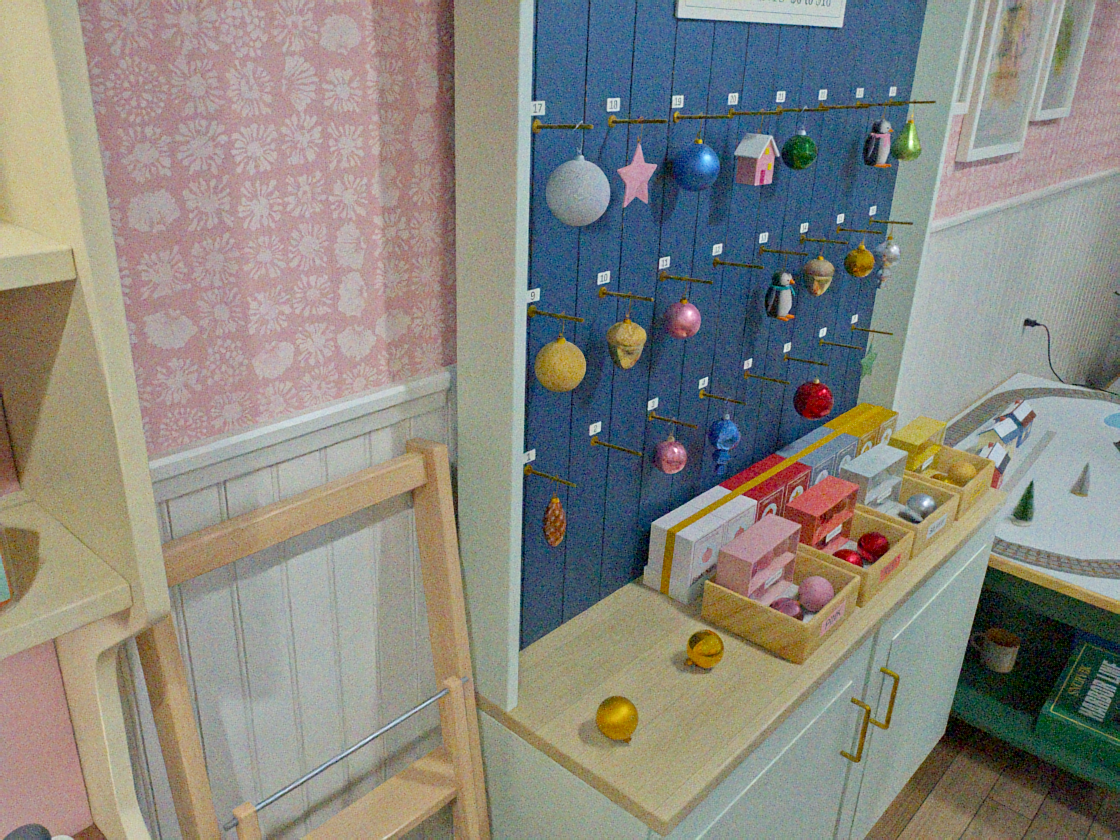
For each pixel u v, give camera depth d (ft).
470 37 3.365
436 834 4.966
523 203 3.460
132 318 2.926
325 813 4.260
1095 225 11.987
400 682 4.384
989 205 8.609
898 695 6.072
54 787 3.124
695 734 4.285
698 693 4.552
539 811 4.412
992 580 7.223
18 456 2.694
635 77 4.163
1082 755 7.248
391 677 4.326
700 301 5.120
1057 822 7.270
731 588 4.999
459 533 4.242
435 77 3.528
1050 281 11.123
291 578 3.704
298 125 3.160
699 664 4.660
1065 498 7.988
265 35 2.981
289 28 3.035
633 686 4.584
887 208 6.625
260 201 3.137
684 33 4.332
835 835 6.012
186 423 3.172
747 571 4.896
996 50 7.583
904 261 6.720
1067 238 11.131
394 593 4.176
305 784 4.111
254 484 3.441
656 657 4.804
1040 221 10.075
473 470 4.045
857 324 6.828
